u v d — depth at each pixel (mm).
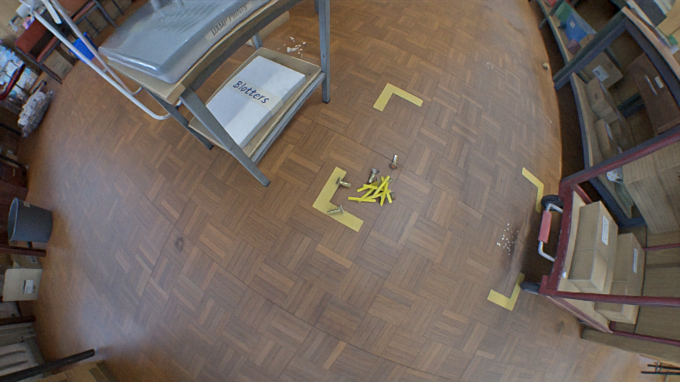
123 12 1380
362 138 772
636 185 268
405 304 615
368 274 645
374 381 537
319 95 827
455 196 712
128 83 920
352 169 740
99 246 647
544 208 691
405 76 862
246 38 294
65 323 496
